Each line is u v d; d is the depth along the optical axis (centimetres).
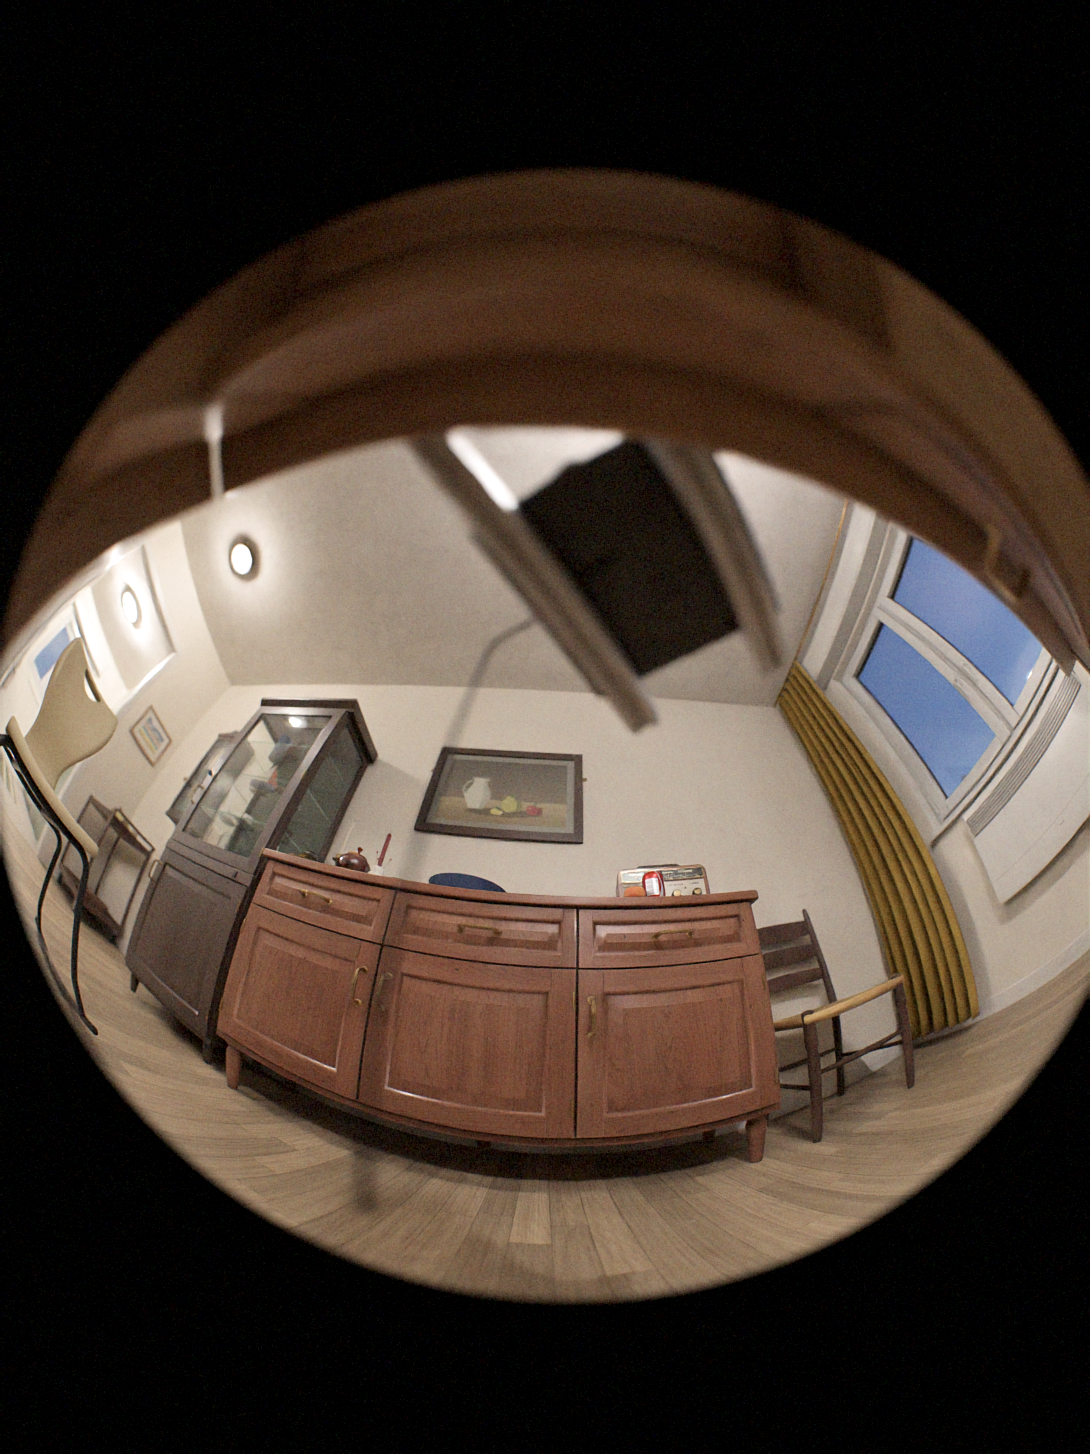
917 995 71.1
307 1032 51.3
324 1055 48.1
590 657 29.0
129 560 121.9
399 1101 44.2
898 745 139.7
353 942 74.1
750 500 153.6
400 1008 64.0
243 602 185.0
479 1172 38.8
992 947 50.1
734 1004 68.4
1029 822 47.3
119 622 160.4
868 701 165.0
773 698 244.6
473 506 20.8
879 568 139.6
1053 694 38.4
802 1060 72.7
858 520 134.7
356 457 134.3
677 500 22.6
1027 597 14.7
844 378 6.2
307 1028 52.2
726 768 199.4
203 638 191.5
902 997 56.7
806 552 169.2
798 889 140.1
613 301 5.6
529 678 238.8
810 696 193.2
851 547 146.5
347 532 165.0
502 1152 55.9
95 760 82.1
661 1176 37.0
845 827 155.6
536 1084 53.8
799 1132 40.9
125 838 90.2
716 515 21.1
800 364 6.8
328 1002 59.7
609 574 27.0
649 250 5.1
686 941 83.0
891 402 5.8
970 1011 40.2
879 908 114.0
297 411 11.7
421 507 160.5
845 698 180.9
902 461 11.4
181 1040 31.4
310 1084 40.8
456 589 195.7
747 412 13.4
